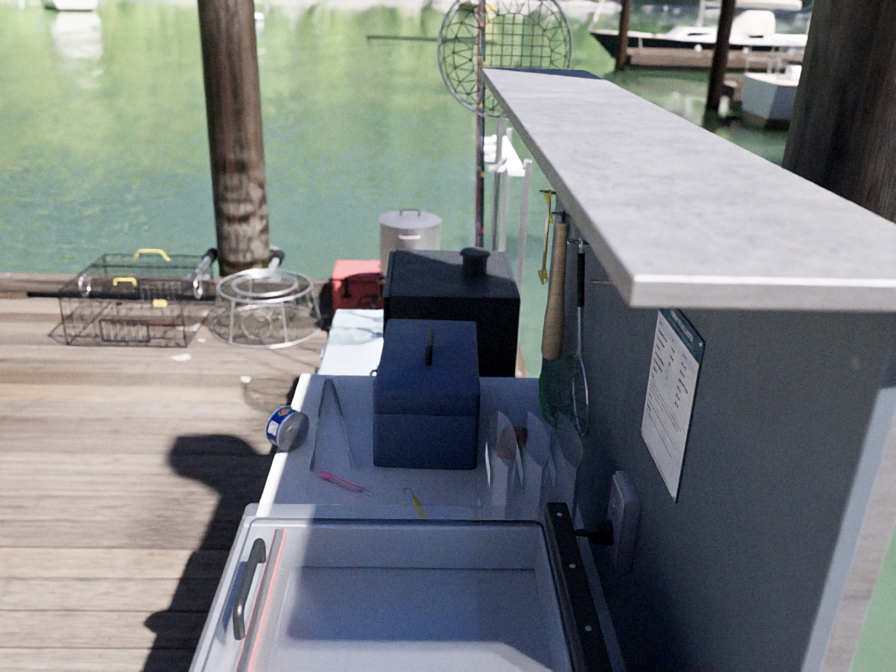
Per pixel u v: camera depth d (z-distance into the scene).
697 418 0.857
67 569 2.535
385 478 1.554
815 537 0.599
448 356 1.681
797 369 0.633
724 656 0.770
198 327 4.326
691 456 0.874
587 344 1.426
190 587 2.475
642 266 0.472
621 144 0.860
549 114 1.059
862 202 1.294
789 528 0.641
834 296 0.462
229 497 2.921
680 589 0.901
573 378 1.516
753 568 0.708
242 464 3.119
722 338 0.791
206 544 2.668
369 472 1.572
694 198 0.637
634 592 1.090
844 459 0.560
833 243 0.530
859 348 0.544
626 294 0.467
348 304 4.376
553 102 1.178
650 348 1.037
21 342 4.104
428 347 1.632
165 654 2.225
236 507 2.862
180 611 2.386
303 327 4.396
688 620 0.873
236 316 4.111
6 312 4.464
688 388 0.879
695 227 0.557
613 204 0.611
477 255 2.168
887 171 1.263
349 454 1.618
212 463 3.119
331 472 1.568
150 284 4.636
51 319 4.391
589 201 0.618
